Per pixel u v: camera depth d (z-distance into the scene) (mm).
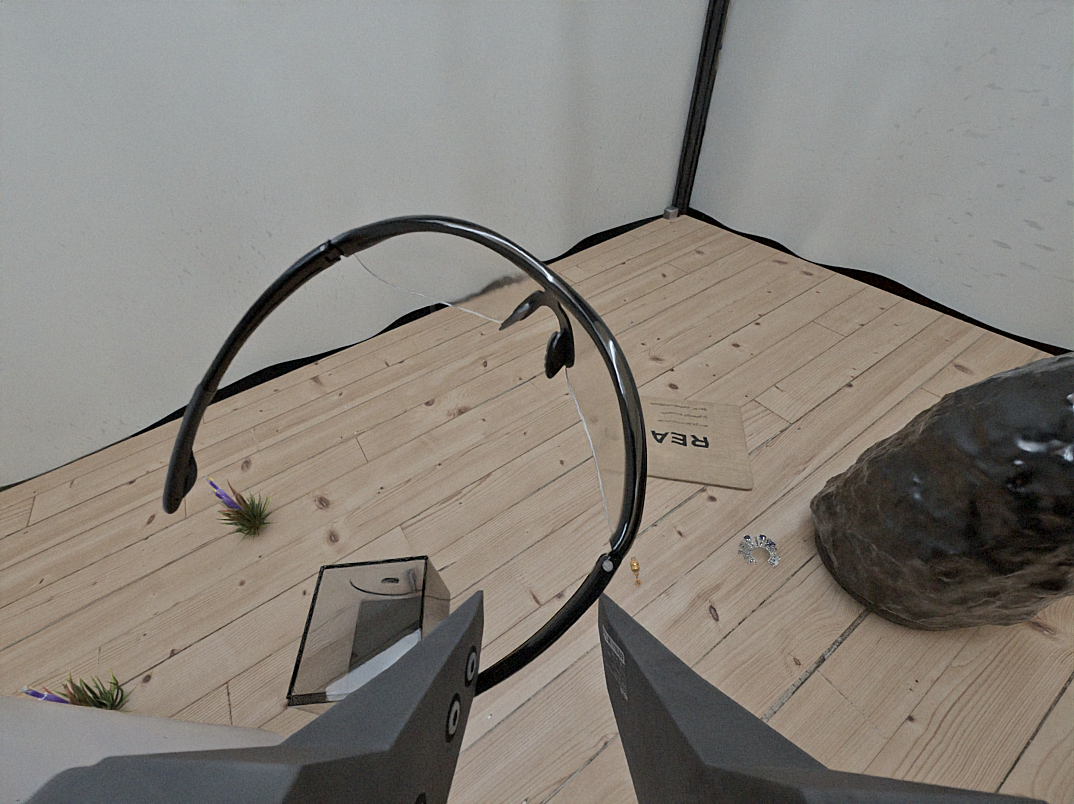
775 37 549
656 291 606
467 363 534
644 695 75
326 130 440
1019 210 438
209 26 343
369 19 406
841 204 558
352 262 523
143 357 475
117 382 468
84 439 475
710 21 574
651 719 72
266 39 370
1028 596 226
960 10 407
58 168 361
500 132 551
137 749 171
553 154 589
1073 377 185
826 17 495
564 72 531
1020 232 442
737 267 630
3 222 359
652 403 452
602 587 98
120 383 470
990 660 274
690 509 367
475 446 439
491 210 611
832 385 450
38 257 383
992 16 399
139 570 377
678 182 729
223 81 367
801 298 562
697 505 369
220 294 487
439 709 77
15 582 381
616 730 267
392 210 528
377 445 453
